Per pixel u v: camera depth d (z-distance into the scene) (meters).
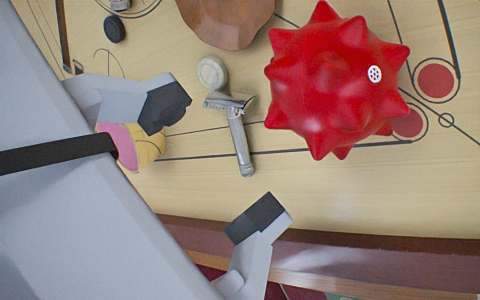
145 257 0.089
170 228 0.506
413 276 0.286
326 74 0.169
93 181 0.093
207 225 0.455
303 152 0.313
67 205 0.086
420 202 0.267
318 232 0.352
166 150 0.438
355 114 0.175
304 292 0.842
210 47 0.310
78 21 0.407
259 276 0.110
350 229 0.328
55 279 0.076
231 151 0.368
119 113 0.134
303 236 0.356
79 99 0.113
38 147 0.086
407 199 0.273
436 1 0.187
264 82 0.297
